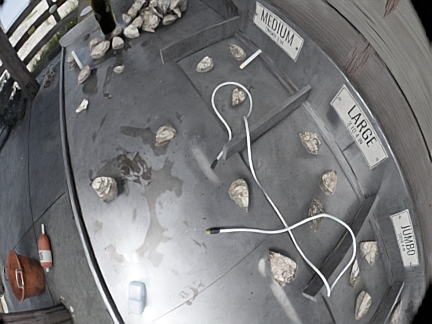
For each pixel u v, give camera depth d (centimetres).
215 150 42.9
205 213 38.3
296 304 30.9
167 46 48.1
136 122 45.9
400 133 23.7
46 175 135.6
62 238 116.6
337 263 29.0
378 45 21.0
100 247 35.4
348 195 40.0
